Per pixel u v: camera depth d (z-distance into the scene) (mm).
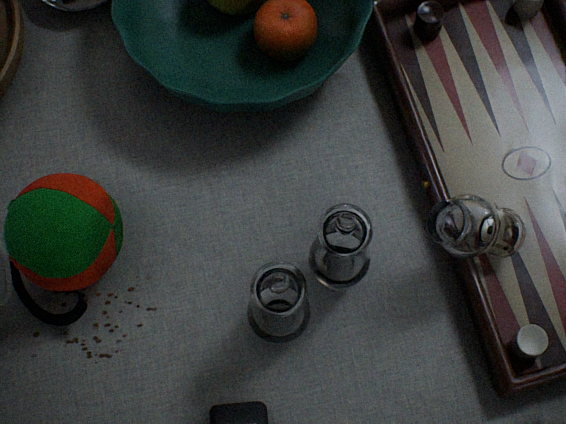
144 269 770
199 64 843
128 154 812
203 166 808
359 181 803
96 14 871
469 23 859
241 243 780
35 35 861
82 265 694
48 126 823
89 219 692
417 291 764
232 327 751
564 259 767
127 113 828
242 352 743
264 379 735
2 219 787
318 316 755
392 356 742
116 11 792
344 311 757
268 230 785
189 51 849
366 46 857
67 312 745
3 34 832
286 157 812
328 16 852
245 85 835
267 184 802
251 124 825
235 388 732
